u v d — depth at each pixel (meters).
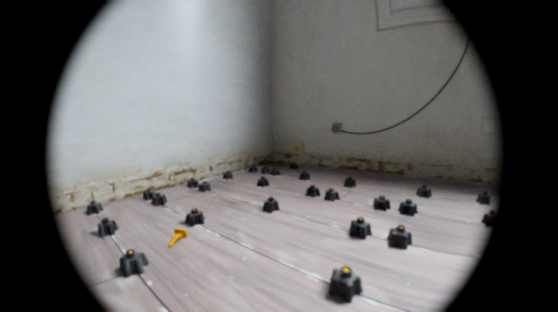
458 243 0.396
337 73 1.201
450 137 0.898
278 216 0.602
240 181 1.017
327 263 0.381
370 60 1.077
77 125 0.626
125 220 0.571
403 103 1.010
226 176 1.062
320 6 1.195
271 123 1.535
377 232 0.486
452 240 0.412
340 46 1.165
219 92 1.132
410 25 0.918
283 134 1.502
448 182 0.868
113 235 0.478
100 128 0.692
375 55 1.057
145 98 0.820
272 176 1.106
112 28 0.673
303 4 1.261
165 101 0.892
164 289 0.311
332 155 1.291
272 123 1.545
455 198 0.666
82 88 0.625
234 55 1.197
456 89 0.851
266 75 1.450
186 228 0.534
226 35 1.134
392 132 1.064
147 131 0.839
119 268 0.345
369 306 0.271
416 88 0.962
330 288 0.301
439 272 0.319
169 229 0.526
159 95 0.867
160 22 0.827
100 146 0.697
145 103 0.822
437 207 0.605
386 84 1.047
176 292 0.307
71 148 0.615
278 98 1.487
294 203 0.703
